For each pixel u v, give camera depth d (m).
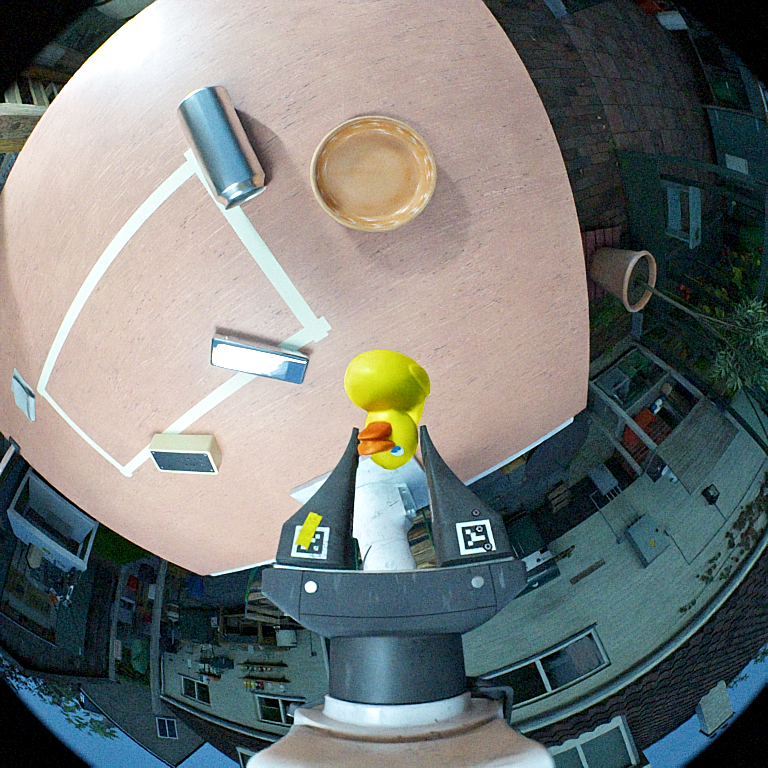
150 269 0.287
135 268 0.277
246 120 0.214
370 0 0.113
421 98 0.239
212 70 0.145
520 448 0.730
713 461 0.904
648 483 2.613
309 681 2.686
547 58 0.561
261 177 0.240
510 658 2.098
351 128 0.244
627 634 1.507
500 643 2.315
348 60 0.187
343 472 0.168
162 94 0.138
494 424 0.636
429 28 0.157
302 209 0.308
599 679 1.275
